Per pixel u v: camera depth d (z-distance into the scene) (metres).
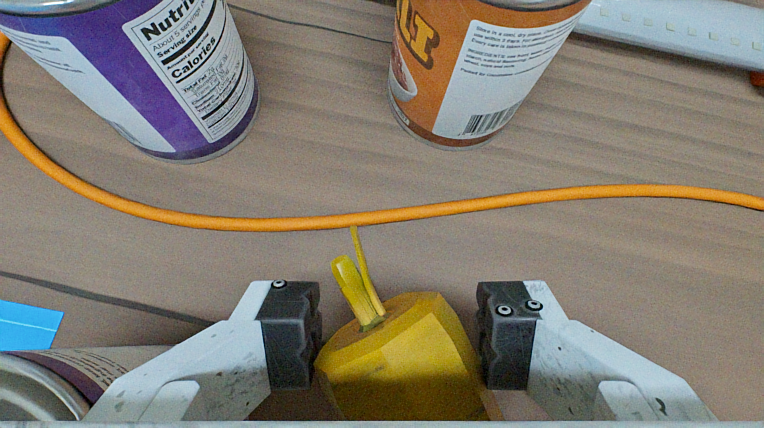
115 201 0.205
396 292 0.211
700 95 0.260
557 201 0.232
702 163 0.246
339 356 0.080
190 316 0.199
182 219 0.205
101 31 0.129
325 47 0.247
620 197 0.236
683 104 0.257
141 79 0.153
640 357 0.070
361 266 0.089
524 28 0.142
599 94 0.254
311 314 0.093
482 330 0.094
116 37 0.133
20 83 0.225
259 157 0.225
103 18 0.125
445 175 0.231
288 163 0.225
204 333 0.077
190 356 0.070
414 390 0.076
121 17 0.128
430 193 0.227
